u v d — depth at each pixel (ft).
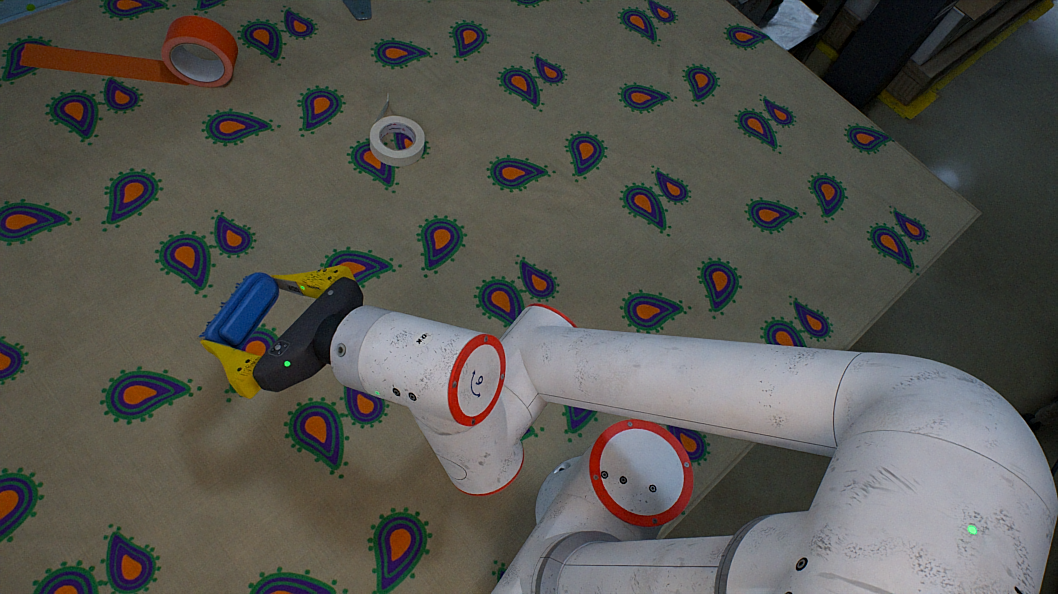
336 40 4.227
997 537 1.175
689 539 1.781
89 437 2.923
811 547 1.270
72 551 2.716
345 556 2.879
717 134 4.419
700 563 1.602
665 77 4.584
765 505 5.933
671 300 3.762
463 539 2.993
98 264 3.289
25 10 3.882
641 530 2.481
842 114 4.719
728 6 5.057
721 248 3.991
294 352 2.184
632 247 3.883
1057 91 9.463
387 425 3.168
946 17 7.929
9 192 3.382
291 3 4.307
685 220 4.042
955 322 7.245
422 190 3.816
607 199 4.014
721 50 4.812
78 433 2.922
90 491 2.827
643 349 1.994
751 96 4.644
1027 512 1.216
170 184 3.559
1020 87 9.359
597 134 4.239
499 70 4.349
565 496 2.555
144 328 3.183
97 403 2.992
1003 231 8.004
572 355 2.155
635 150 4.232
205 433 3.012
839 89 8.521
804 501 6.012
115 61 3.860
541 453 3.233
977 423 1.294
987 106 9.041
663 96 4.496
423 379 1.928
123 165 3.563
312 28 4.239
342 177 3.764
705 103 4.534
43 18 3.916
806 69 4.876
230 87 3.918
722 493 5.916
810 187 4.343
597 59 4.551
